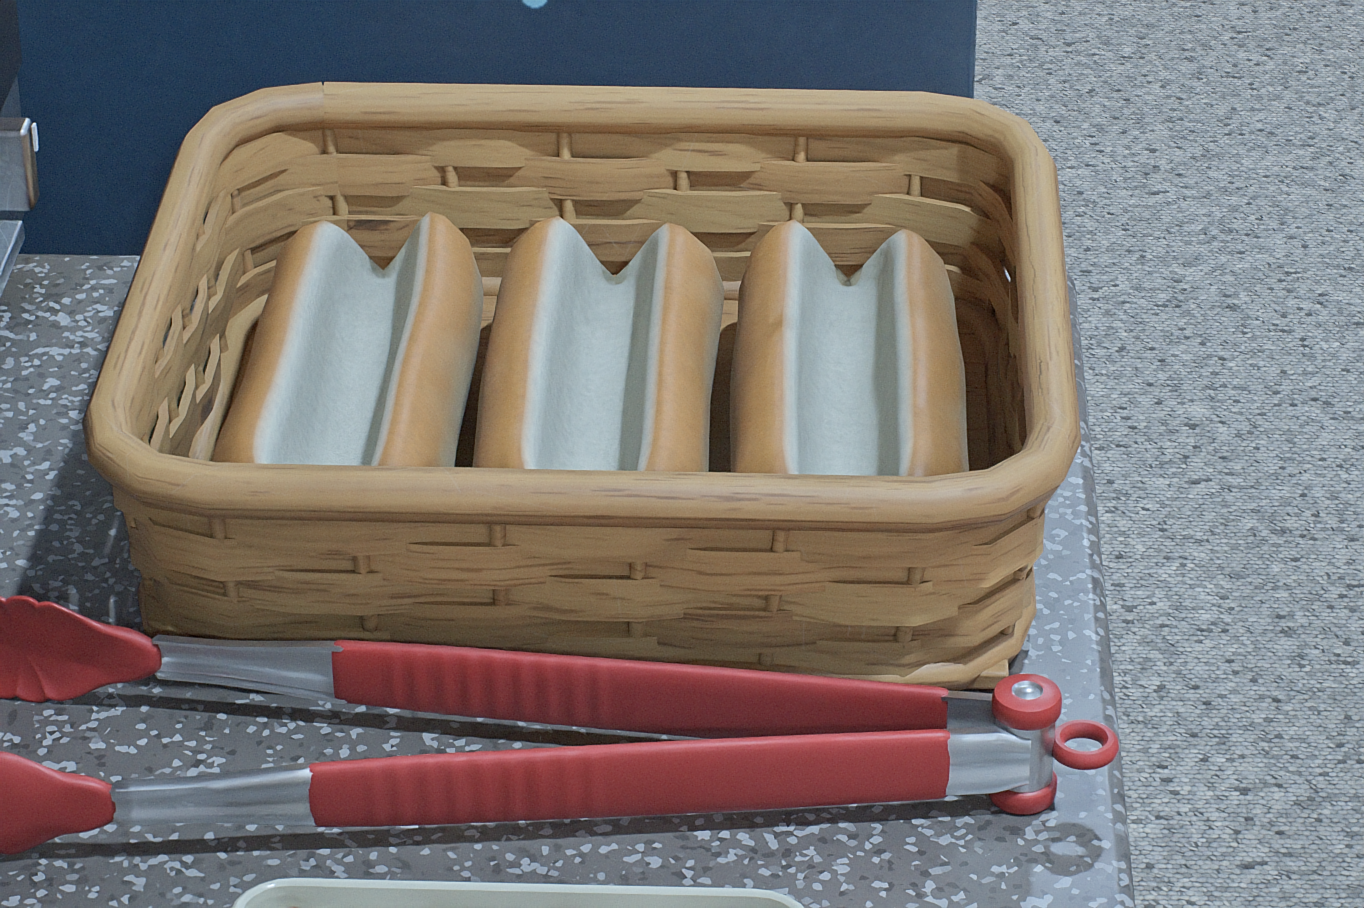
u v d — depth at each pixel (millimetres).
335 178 1040
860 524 856
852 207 1042
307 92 1028
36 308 1054
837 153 1036
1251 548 2627
